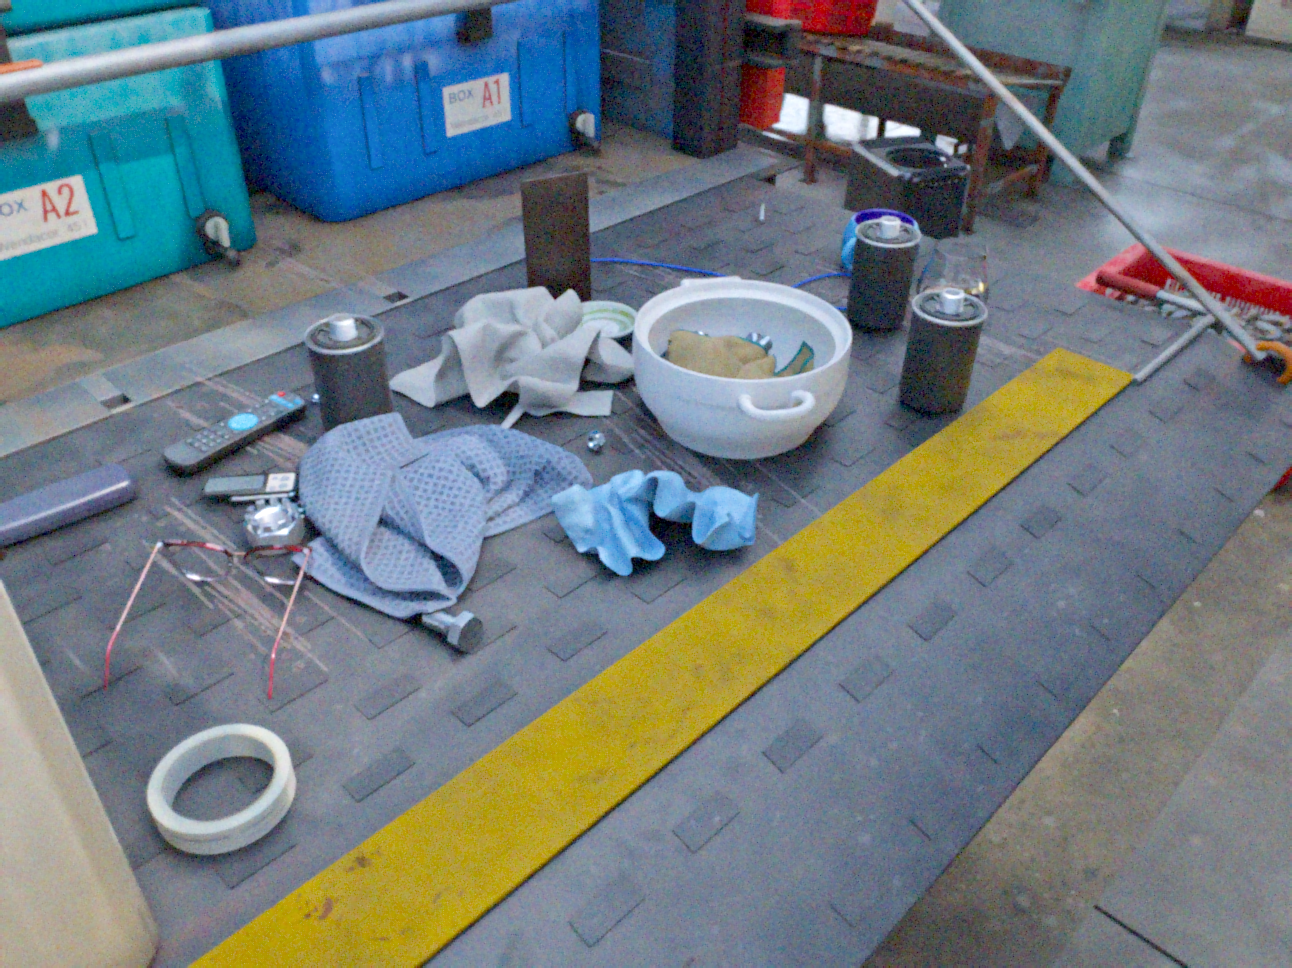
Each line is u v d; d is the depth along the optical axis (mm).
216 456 1104
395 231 1611
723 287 1231
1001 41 3821
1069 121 3766
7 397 1213
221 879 719
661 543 985
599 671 880
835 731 846
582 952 691
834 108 4615
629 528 988
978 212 3691
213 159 1453
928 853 791
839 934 735
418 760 803
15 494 1063
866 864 773
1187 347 1347
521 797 769
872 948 733
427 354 1306
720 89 1843
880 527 1030
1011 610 974
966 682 907
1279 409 1290
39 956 594
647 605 945
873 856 780
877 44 3781
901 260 1301
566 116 1862
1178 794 1693
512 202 1711
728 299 1230
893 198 3153
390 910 695
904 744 851
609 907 713
